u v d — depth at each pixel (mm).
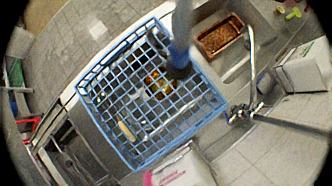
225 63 924
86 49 1631
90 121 718
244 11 778
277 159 295
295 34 635
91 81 717
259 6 663
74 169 800
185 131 680
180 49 188
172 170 415
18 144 303
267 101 598
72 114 725
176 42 174
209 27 850
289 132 334
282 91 542
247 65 744
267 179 266
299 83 390
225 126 667
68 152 885
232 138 582
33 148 737
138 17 1593
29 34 1510
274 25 659
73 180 896
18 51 1470
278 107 500
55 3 1682
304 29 627
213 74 683
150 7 1585
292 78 417
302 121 312
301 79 368
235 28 916
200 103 828
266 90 620
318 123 241
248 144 474
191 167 356
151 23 685
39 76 1687
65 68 1651
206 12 832
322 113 246
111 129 693
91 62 702
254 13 710
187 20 115
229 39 920
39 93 1686
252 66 443
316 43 296
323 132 149
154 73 920
